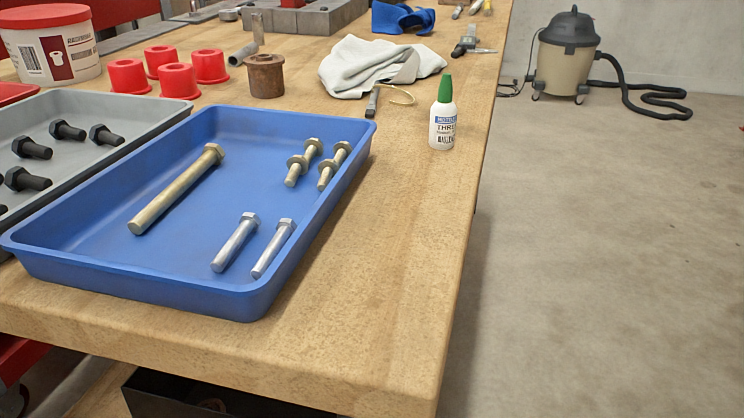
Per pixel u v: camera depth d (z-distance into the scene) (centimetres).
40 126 54.9
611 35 297.6
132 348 30.9
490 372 119.9
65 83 68.4
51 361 121.5
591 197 191.5
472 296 143.0
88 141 52.2
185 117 52.1
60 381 116.5
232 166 47.5
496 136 240.6
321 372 27.4
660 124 255.6
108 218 39.4
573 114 266.5
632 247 163.9
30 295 32.3
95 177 38.7
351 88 66.4
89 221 38.0
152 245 36.6
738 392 115.3
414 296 32.5
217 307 29.4
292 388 28.7
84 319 30.7
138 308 31.4
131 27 377.7
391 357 28.2
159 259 35.2
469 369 120.6
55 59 66.4
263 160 48.6
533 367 121.3
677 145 233.6
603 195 192.9
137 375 72.8
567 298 142.5
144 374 74.4
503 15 113.5
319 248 36.9
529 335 130.3
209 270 34.2
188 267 34.4
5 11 67.1
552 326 133.1
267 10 94.5
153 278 28.8
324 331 29.8
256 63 61.8
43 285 33.1
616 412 110.6
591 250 162.3
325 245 37.3
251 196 42.7
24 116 53.3
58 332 32.2
